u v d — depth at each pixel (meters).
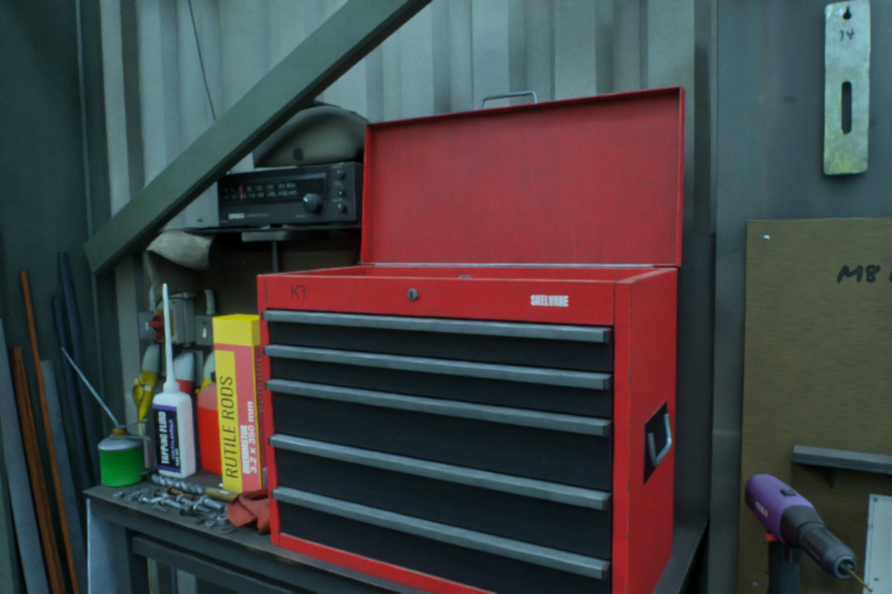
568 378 0.877
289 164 1.519
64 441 1.813
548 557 0.916
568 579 0.927
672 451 1.118
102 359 1.935
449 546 1.023
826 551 0.810
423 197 1.389
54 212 1.810
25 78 1.727
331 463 1.128
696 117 1.299
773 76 1.043
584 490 0.900
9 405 1.683
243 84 1.899
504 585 0.980
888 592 1.009
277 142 1.538
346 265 1.688
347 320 1.055
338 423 1.112
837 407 1.025
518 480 0.943
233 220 1.620
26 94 1.731
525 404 0.935
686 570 1.092
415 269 1.350
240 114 1.463
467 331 0.947
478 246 1.323
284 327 1.153
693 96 1.293
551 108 1.249
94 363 1.927
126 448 1.515
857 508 1.023
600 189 1.200
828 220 1.008
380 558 1.094
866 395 1.003
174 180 1.594
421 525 1.026
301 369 1.142
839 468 1.031
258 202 1.568
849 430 1.019
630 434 0.864
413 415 1.033
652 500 0.995
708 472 1.306
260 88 1.426
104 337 1.919
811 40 1.011
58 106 1.809
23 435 1.751
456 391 0.990
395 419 1.052
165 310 1.556
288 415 1.169
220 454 1.565
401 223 1.416
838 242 1.004
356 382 1.084
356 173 1.432
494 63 1.499
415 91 1.611
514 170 1.286
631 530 0.887
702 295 1.282
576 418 0.892
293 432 1.166
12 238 1.715
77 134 1.860
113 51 2.184
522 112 1.278
